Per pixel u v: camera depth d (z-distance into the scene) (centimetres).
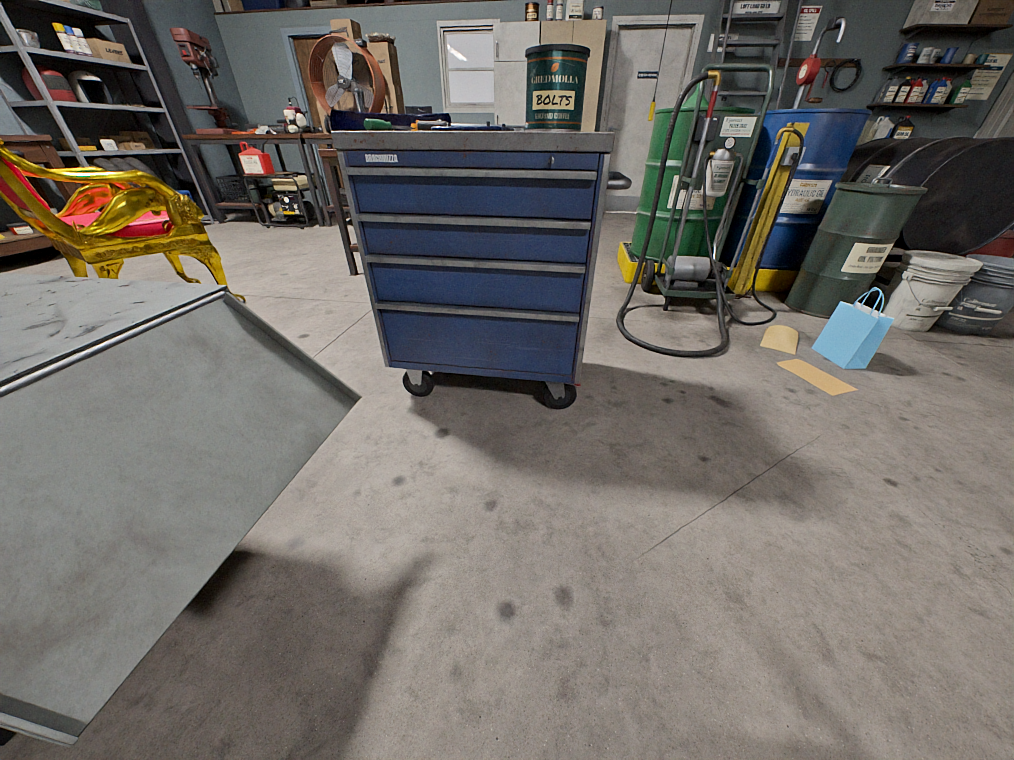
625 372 159.1
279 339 75.5
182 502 51.3
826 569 85.6
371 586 81.7
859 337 156.7
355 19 437.8
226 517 54.1
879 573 84.7
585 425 129.1
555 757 58.9
